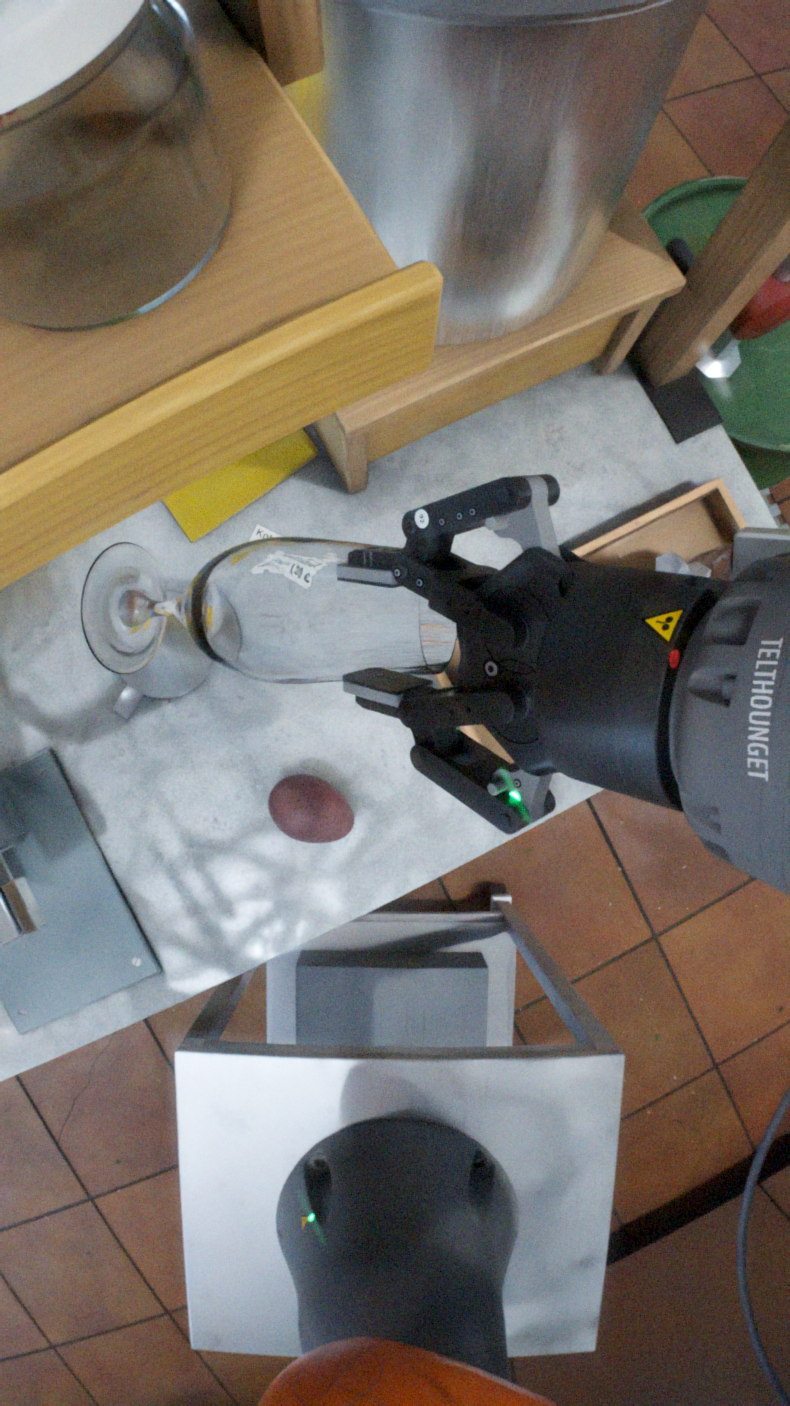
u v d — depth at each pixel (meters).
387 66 0.309
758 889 1.610
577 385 0.792
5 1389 1.537
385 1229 0.603
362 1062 0.751
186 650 0.747
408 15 0.273
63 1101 1.587
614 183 0.440
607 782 0.259
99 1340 1.550
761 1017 1.593
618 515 0.784
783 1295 1.114
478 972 1.289
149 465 0.182
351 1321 0.533
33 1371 1.542
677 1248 1.373
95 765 0.771
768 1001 1.595
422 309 0.172
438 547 0.326
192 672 0.759
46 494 0.168
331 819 0.717
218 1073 0.750
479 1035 1.282
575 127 0.353
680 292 0.651
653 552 0.774
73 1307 1.555
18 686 0.776
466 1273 0.567
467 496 0.295
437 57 0.298
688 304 0.649
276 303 0.190
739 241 0.540
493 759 0.342
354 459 0.685
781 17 1.740
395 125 0.348
